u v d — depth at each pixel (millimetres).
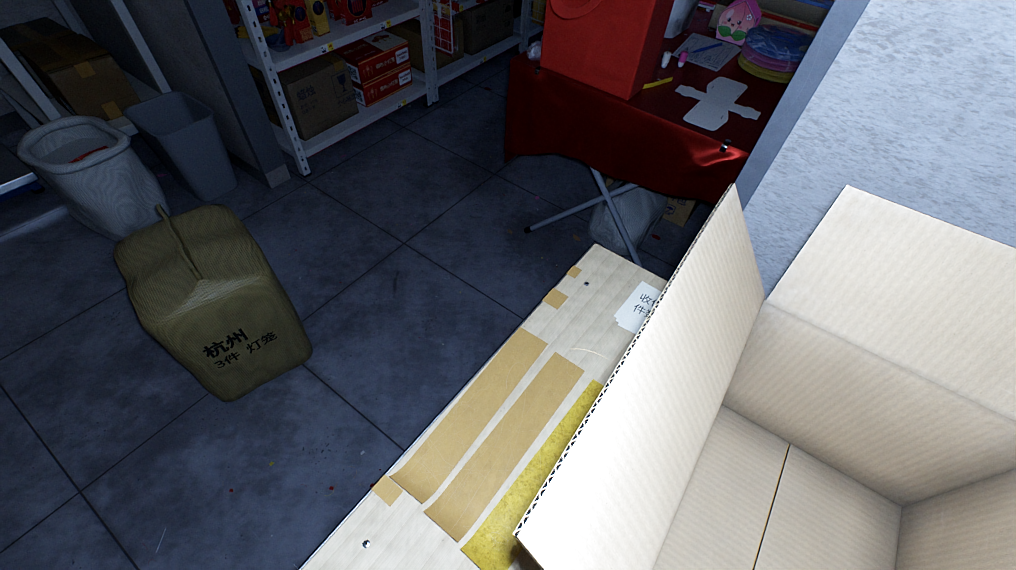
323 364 1477
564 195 2085
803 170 651
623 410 273
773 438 560
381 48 2160
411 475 509
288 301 1290
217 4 1485
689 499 509
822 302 424
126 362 1442
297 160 1992
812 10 1526
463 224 1926
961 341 382
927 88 519
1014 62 467
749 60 1323
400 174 2112
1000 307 362
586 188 2126
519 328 645
